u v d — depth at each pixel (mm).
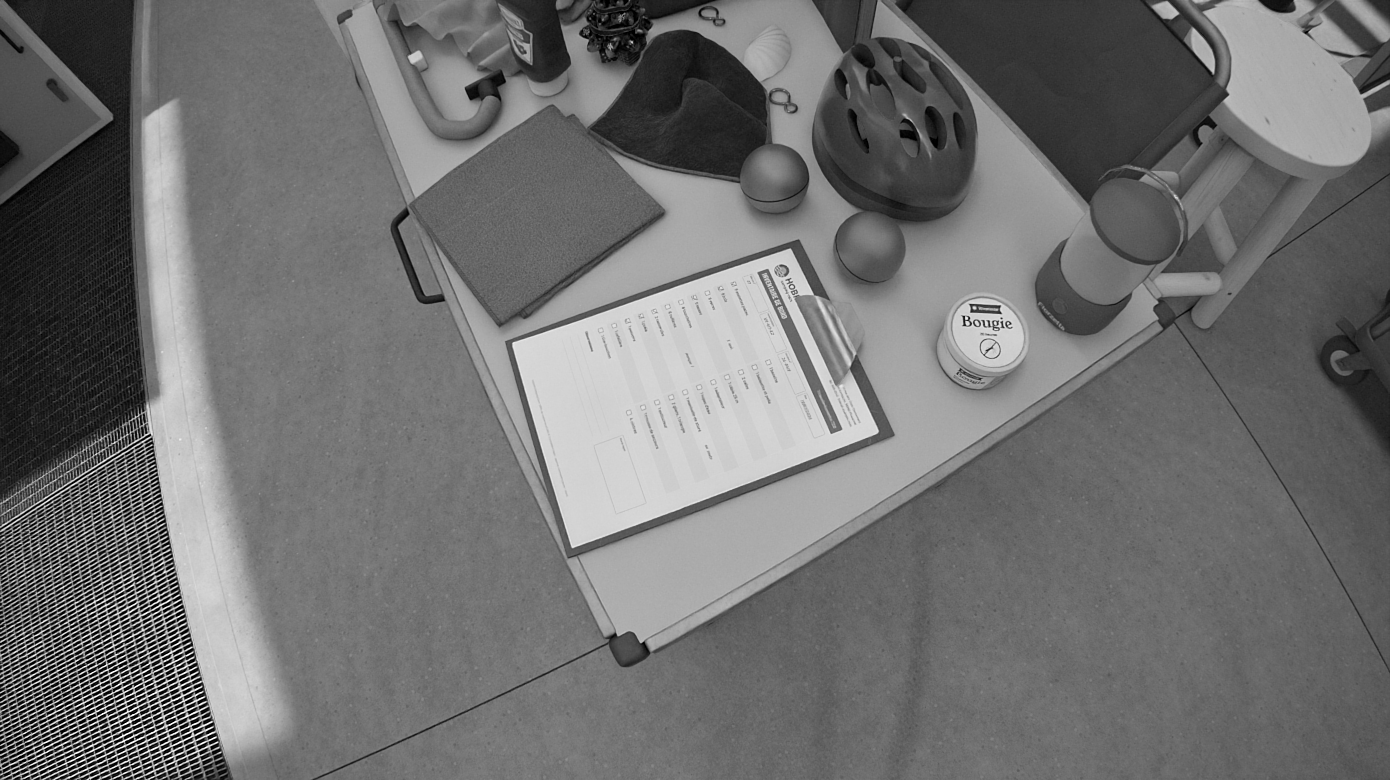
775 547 619
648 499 633
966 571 1277
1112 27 836
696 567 616
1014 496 1322
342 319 1530
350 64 1843
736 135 763
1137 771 1120
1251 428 1341
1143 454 1336
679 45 781
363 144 1720
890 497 629
